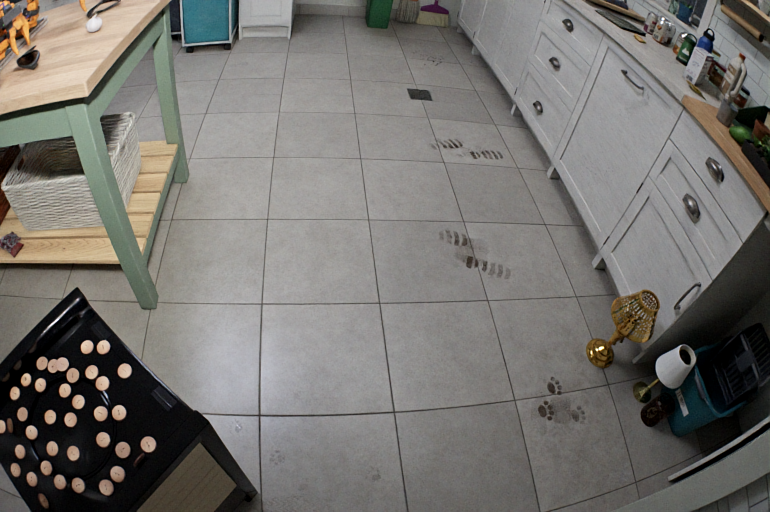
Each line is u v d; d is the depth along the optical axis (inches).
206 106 87.82
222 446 27.07
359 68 106.15
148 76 95.53
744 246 38.33
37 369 23.79
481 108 100.92
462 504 44.54
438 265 67.19
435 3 129.75
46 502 17.70
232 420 47.66
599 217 68.98
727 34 51.34
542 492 45.95
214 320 55.90
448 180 80.73
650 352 57.08
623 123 60.57
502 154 89.20
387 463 47.05
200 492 27.64
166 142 65.11
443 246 69.85
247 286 60.13
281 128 84.87
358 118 90.31
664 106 50.47
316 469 45.49
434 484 45.92
